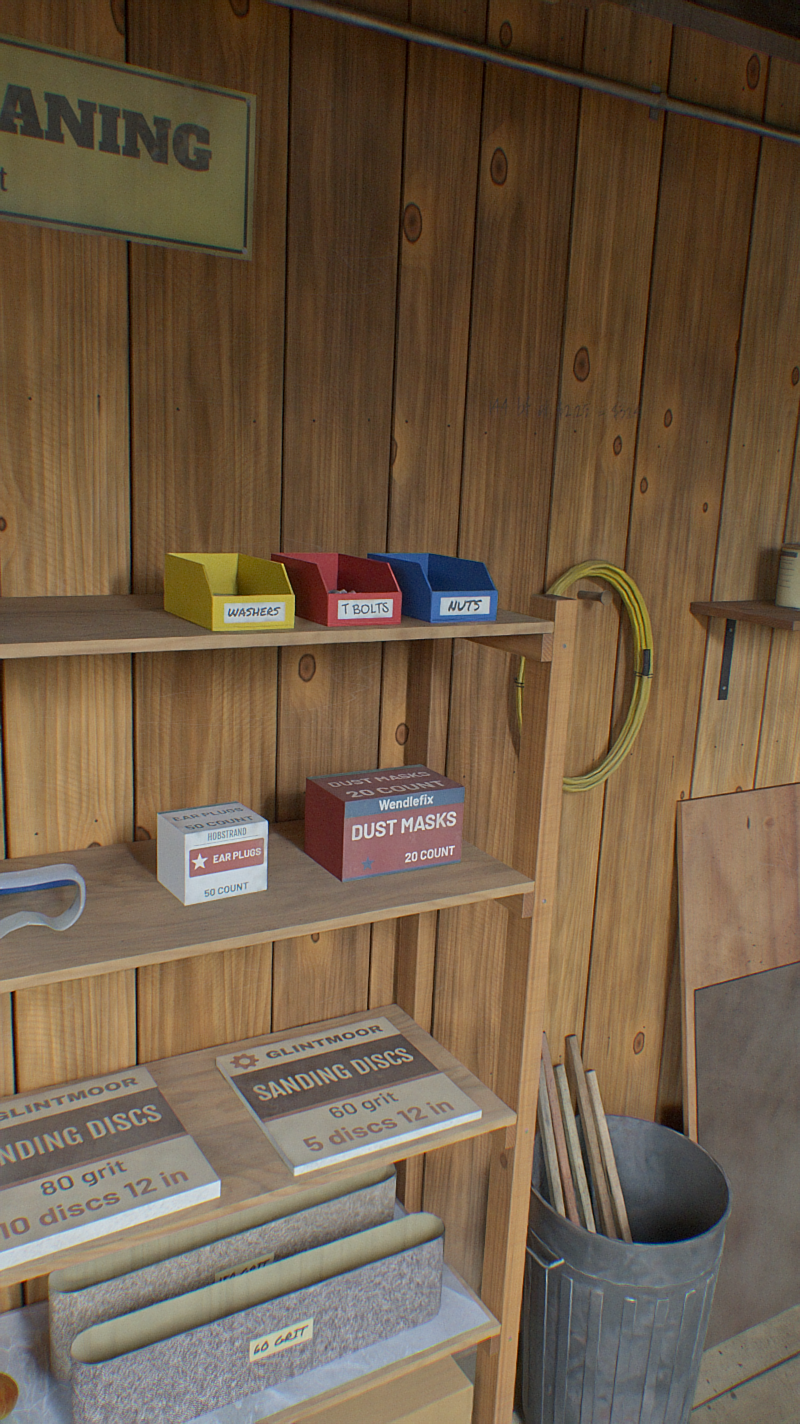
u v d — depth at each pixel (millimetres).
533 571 1928
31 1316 1690
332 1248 1672
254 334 1585
